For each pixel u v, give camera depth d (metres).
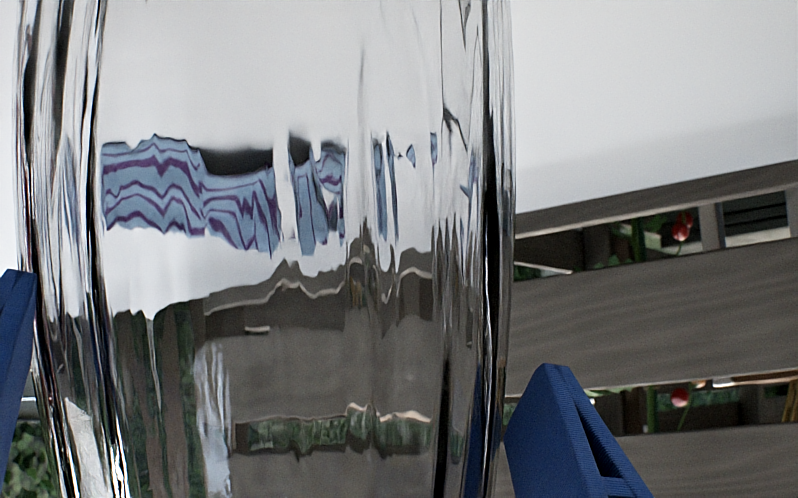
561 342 0.780
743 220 1.966
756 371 0.673
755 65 0.382
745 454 0.670
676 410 2.352
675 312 0.720
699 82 0.403
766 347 0.670
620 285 0.752
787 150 0.521
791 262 0.664
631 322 0.742
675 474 0.704
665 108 0.440
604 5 0.321
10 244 0.676
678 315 0.718
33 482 3.155
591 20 0.334
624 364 0.742
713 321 0.699
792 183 0.669
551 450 0.119
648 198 0.743
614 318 0.752
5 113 0.393
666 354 0.721
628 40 0.354
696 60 0.376
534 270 6.083
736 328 0.687
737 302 0.688
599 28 0.342
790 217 1.036
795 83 0.404
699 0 0.317
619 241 2.018
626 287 0.748
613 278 0.756
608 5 0.321
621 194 0.759
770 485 0.654
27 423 3.114
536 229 0.806
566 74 0.390
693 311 0.710
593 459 0.113
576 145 0.499
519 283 0.811
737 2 0.317
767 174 0.682
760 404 2.712
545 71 0.386
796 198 1.033
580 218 0.780
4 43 0.319
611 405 1.976
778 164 0.677
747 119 0.459
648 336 0.732
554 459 0.117
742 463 0.671
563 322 0.781
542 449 0.121
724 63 0.380
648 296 0.735
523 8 0.323
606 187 0.597
